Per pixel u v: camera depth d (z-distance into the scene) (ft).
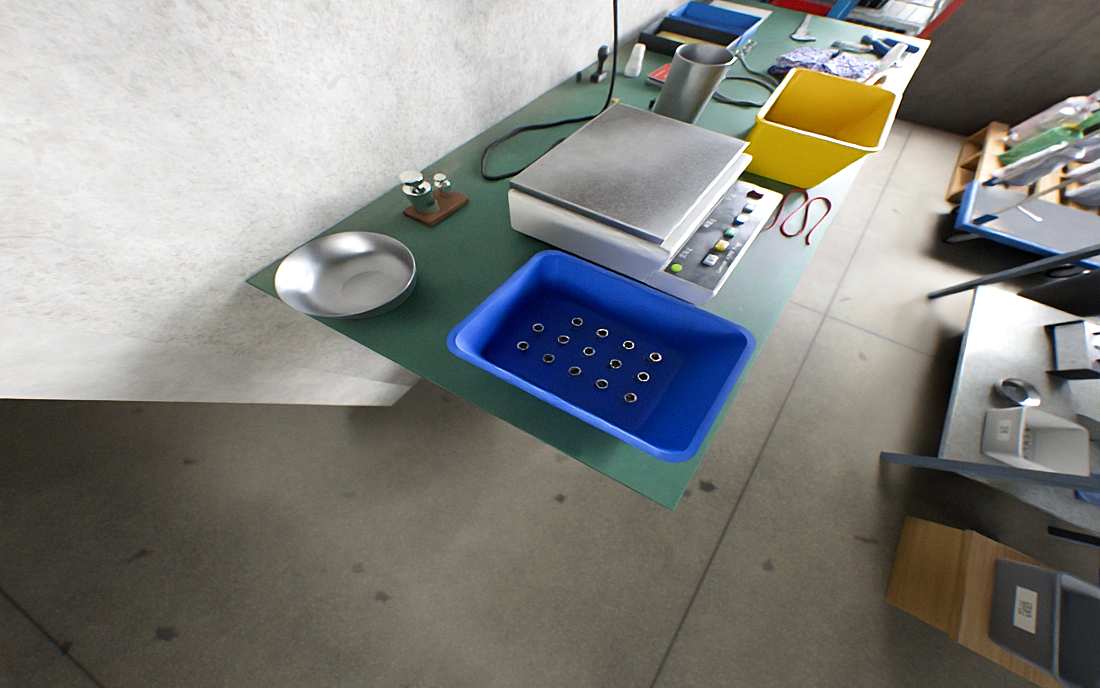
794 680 2.622
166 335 1.167
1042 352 3.574
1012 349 3.577
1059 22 4.772
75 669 2.502
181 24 0.736
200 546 2.888
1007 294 3.935
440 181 1.337
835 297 4.423
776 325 4.180
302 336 1.720
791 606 2.843
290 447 3.294
